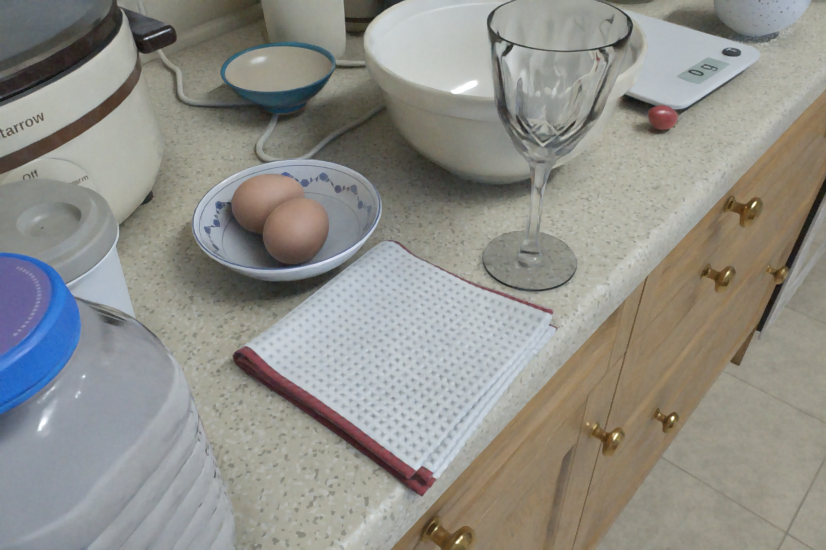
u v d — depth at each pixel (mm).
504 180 557
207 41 811
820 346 1641
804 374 1579
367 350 432
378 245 507
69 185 389
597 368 627
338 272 497
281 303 474
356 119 665
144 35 549
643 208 547
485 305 460
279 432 394
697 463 1411
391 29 592
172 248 522
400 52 605
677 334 856
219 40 812
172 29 564
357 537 348
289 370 419
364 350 432
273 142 636
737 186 748
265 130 642
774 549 1275
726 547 1279
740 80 705
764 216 970
